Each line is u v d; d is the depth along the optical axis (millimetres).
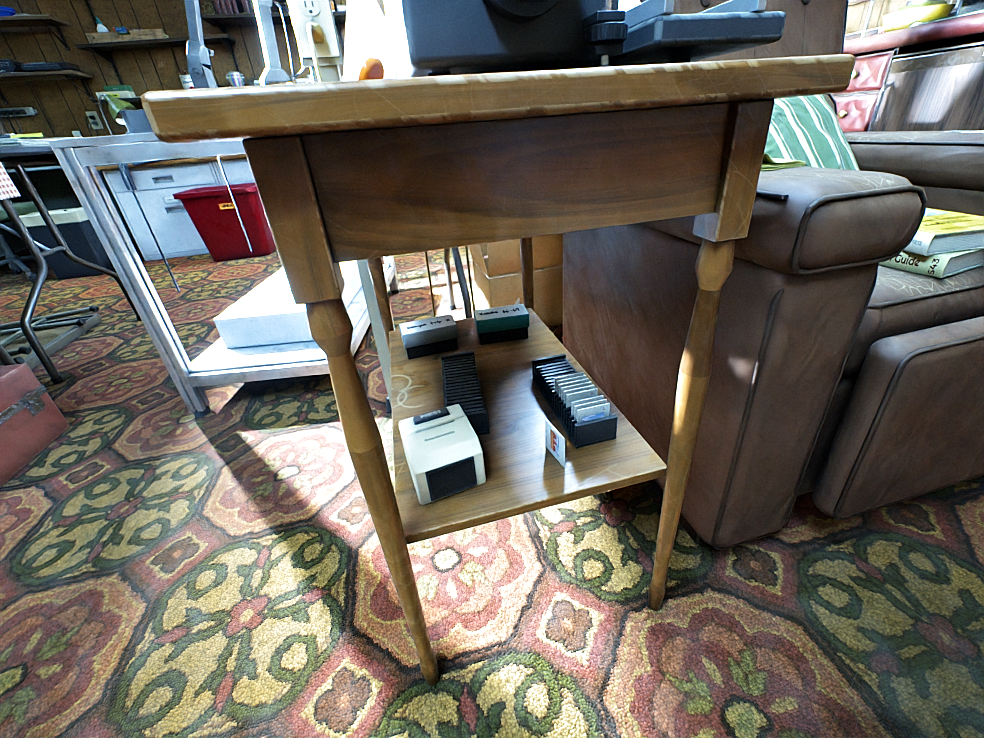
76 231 2672
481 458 526
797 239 420
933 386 540
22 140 1258
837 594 661
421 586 721
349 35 1309
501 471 564
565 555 753
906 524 760
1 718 592
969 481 834
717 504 633
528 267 1016
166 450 1101
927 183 805
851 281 475
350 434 370
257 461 1037
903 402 538
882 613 632
